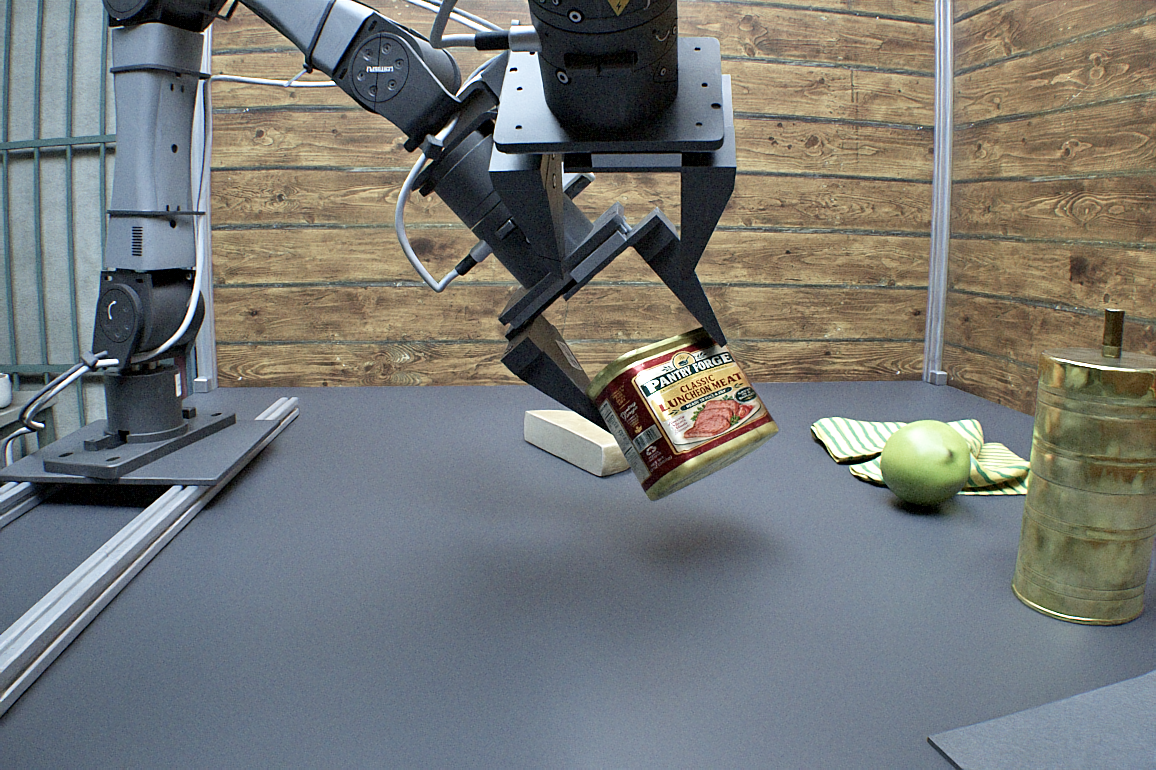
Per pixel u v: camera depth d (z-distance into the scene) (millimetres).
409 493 622
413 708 333
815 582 466
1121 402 376
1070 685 338
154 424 614
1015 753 287
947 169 1073
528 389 1043
